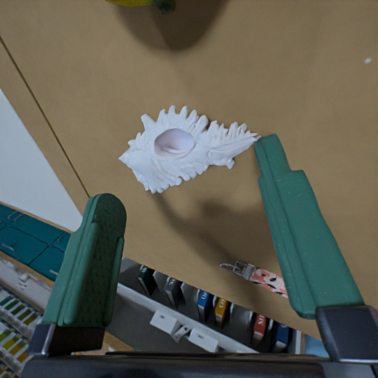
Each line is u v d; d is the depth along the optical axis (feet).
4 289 6.098
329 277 0.182
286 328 3.825
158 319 4.358
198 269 0.921
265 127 0.407
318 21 0.287
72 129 0.683
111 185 0.796
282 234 0.221
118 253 0.413
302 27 0.297
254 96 0.381
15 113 0.772
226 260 0.774
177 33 0.371
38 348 0.277
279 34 0.313
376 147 0.349
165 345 4.763
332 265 0.186
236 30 0.332
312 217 0.215
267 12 0.304
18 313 5.666
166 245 0.909
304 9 0.286
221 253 0.759
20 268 5.310
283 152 0.279
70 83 0.559
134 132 0.569
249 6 0.308
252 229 0.607
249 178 0.499
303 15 0.290
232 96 0.398
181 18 0.354
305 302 0.182
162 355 0.295
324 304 0.173
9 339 5.116
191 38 0.366
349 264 0.531
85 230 0.377
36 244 5.775
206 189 0.586
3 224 6.547
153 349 4.729
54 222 1.437
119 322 5.233
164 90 0.452
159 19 0.370
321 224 0.208
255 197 0.528
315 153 0.397
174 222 0.765
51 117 0.692
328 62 0.308
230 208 0.592
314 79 0.328
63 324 0.291
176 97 0.450
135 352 0.315
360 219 0.441
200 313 4.695
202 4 0.330
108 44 0.441
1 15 0.518
